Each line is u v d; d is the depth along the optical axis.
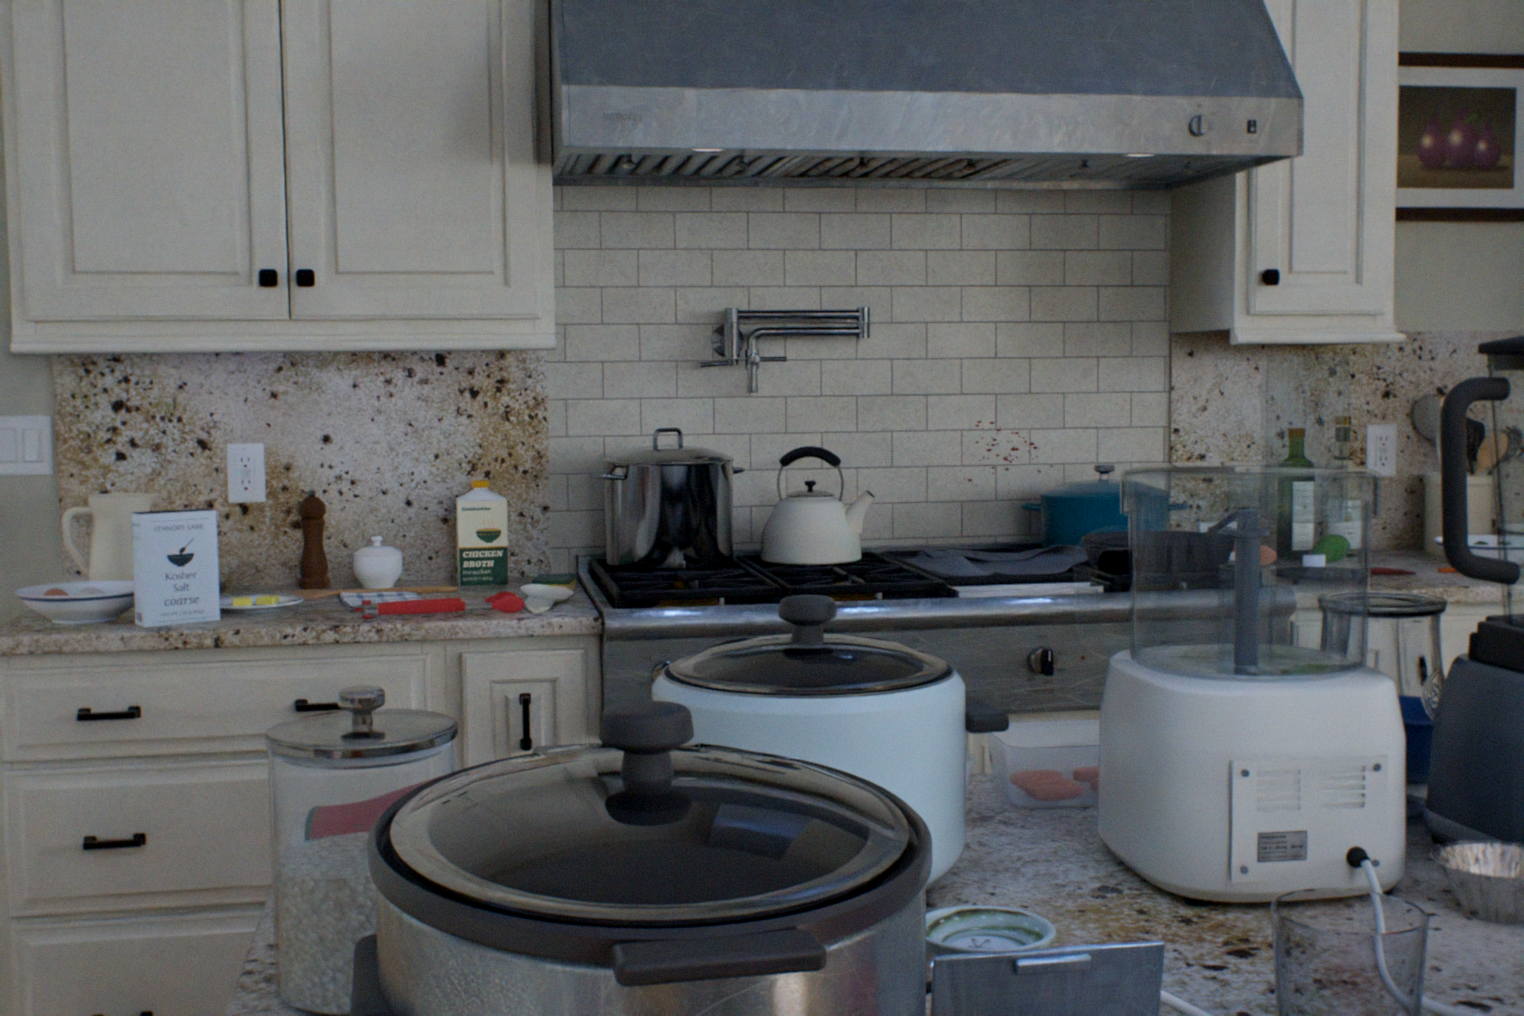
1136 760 1.342
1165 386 3.711
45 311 2.995
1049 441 3.675
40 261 2.987
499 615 2.925
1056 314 3.656
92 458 3.332
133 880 2.812
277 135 3.039
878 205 3.572
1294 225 3.383
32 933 2.797
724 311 3.533
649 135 2.897
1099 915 1.276
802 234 3.549
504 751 2.910
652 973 0.633
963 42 3.060
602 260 3.482
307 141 3.049
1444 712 1.430
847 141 2.956
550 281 3.162
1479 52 3.790
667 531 3.234
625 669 2.887
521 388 3.464
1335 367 3.765
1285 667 1.366
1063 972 0.959
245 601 3.019
